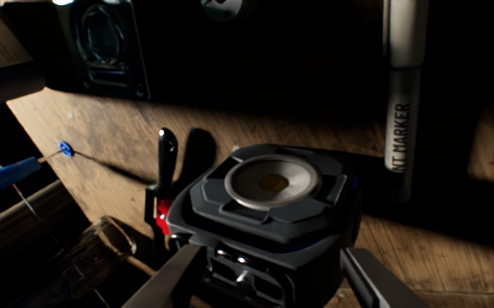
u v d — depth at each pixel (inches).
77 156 16.71
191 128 11.21
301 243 5.85
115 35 10.79
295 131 9.07
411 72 6.27
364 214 9.23
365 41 7.00
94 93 13.19
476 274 8.31
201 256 3.89
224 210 6.72
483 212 7.46
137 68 10.16
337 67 7.60
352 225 6.38
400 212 8.59
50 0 11.78
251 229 6.21
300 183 7.50
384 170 8.25
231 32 8.59
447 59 6.38
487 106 6.41
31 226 21.49
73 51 11.44
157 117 11.86
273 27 7.93
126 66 10.64
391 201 7.90
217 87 9.74
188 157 12.06
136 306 2.64
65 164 17.95
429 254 8.75
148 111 11.96
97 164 16.00
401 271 9.53
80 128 15.15
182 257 3.79
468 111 6.63
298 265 5.18
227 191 7.37
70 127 15.60
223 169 8.49
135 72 10.29
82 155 16.37
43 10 12.28
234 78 9.27
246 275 5.87
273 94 8.86
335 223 6.05
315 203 6.48
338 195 6.65
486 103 6.39
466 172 7.23
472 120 6.67
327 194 6.80
